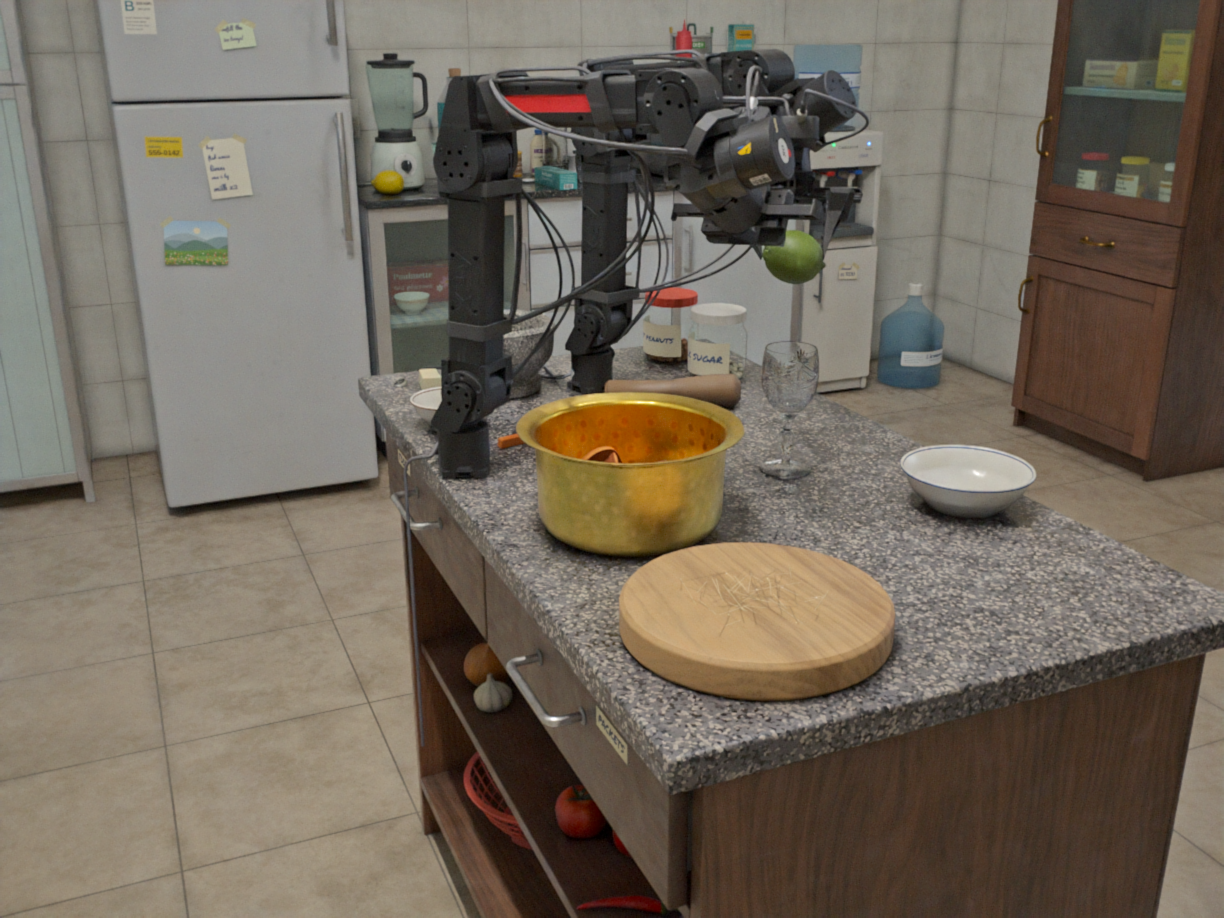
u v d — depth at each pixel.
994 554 1.212
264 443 3.428
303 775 2.248
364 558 3.158
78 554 3.188
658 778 0.901
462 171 1.269
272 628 2.794
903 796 1.028
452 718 2.026
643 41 4.178
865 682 0.979
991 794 1.073
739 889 0.986
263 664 2.638
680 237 3.948
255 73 3.115
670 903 0.991
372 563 3.129
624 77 1.180
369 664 2.636
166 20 2.996
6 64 3.095
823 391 4.512
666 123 1.158
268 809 2.151
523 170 4.153
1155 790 1.167
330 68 3.183
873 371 4.828
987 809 1.077
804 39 4.418
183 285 3.208
